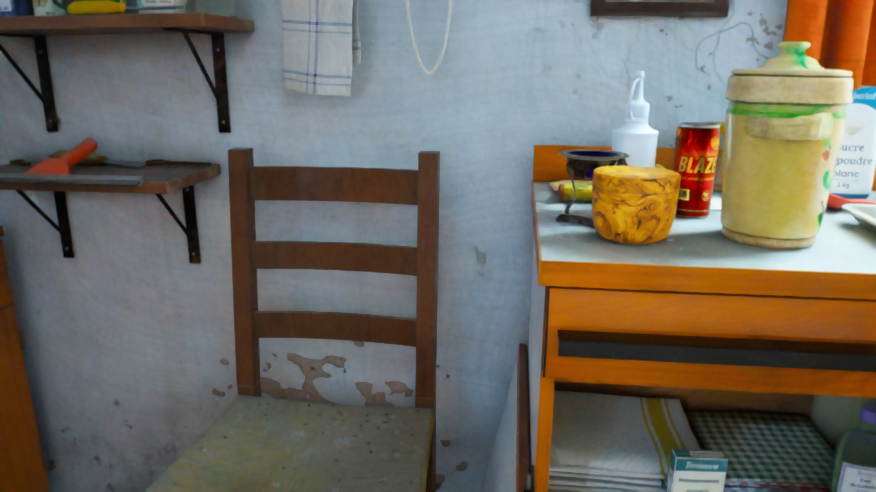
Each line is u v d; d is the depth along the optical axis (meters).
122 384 1.404
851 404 1.036
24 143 1.278
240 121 1.211
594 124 1.135
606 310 0.672
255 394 1.208
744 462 1.017
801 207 0.687
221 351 1.351
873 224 0.748
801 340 0.651
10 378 1.287
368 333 1.183
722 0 1.037
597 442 1.036
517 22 1.107
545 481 0.755
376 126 1.184
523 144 1.160
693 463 0.900
